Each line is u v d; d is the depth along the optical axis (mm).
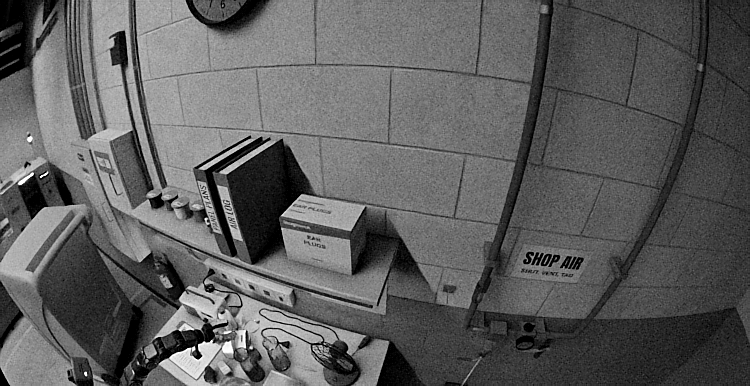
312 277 720
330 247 701
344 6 601
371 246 841
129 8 701
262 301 1350
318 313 1239
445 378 1286
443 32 578
